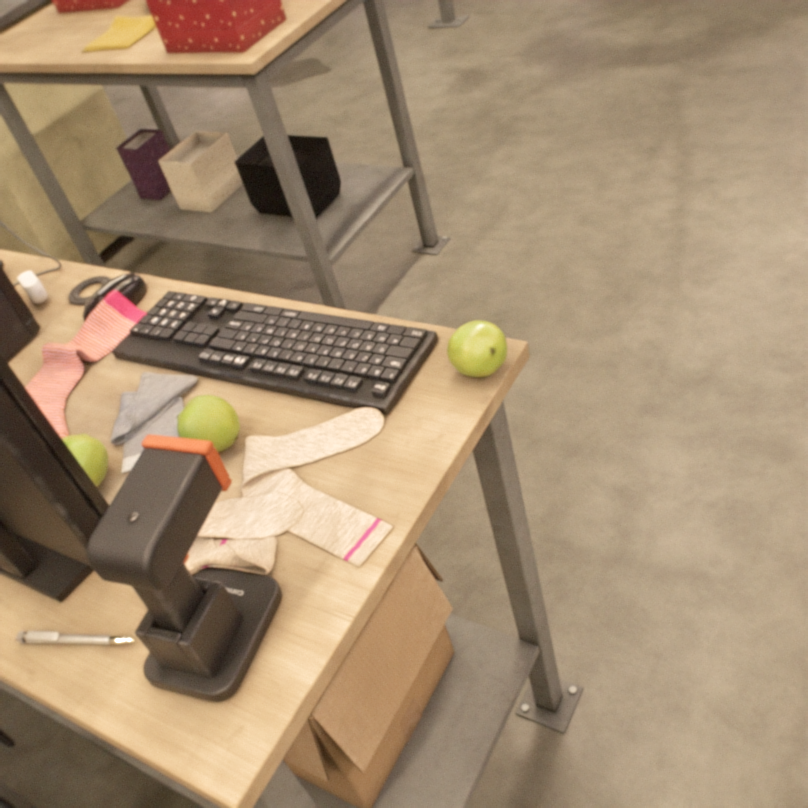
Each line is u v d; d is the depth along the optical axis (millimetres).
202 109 4101
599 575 1771
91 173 3058
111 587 902
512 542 1234
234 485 969
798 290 2249
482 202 2920
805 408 1962
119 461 1045
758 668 1557
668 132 2969
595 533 1848
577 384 2186
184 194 2673
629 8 3803
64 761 1746
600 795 1463
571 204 2786
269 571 868
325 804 1305
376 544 859
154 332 1188
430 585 1264
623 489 1915
